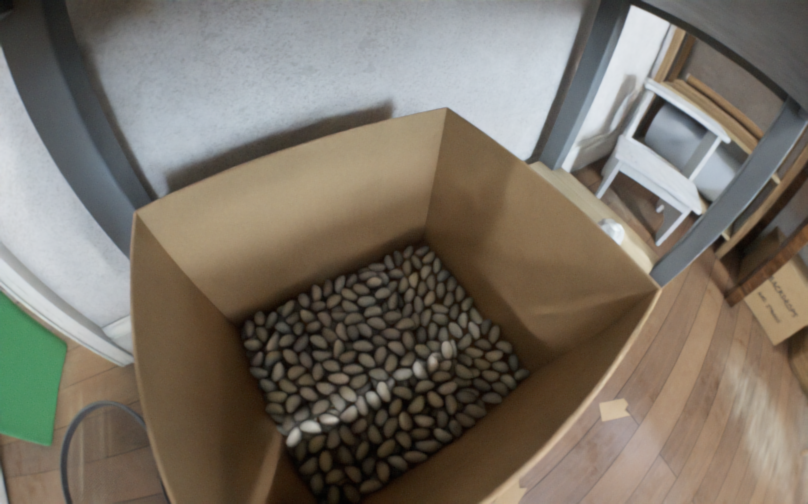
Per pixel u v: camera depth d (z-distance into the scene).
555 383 0.248
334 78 0.388
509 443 0.178
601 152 1.238
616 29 0.487
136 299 0.159
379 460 0.334
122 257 0.347
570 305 0.317
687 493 0.353
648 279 0.218
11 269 0.165
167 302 0.214
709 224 0.455
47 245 0.227
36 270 0.222
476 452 0.214
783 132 0.240
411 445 0.329
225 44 0.266
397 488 0.250
